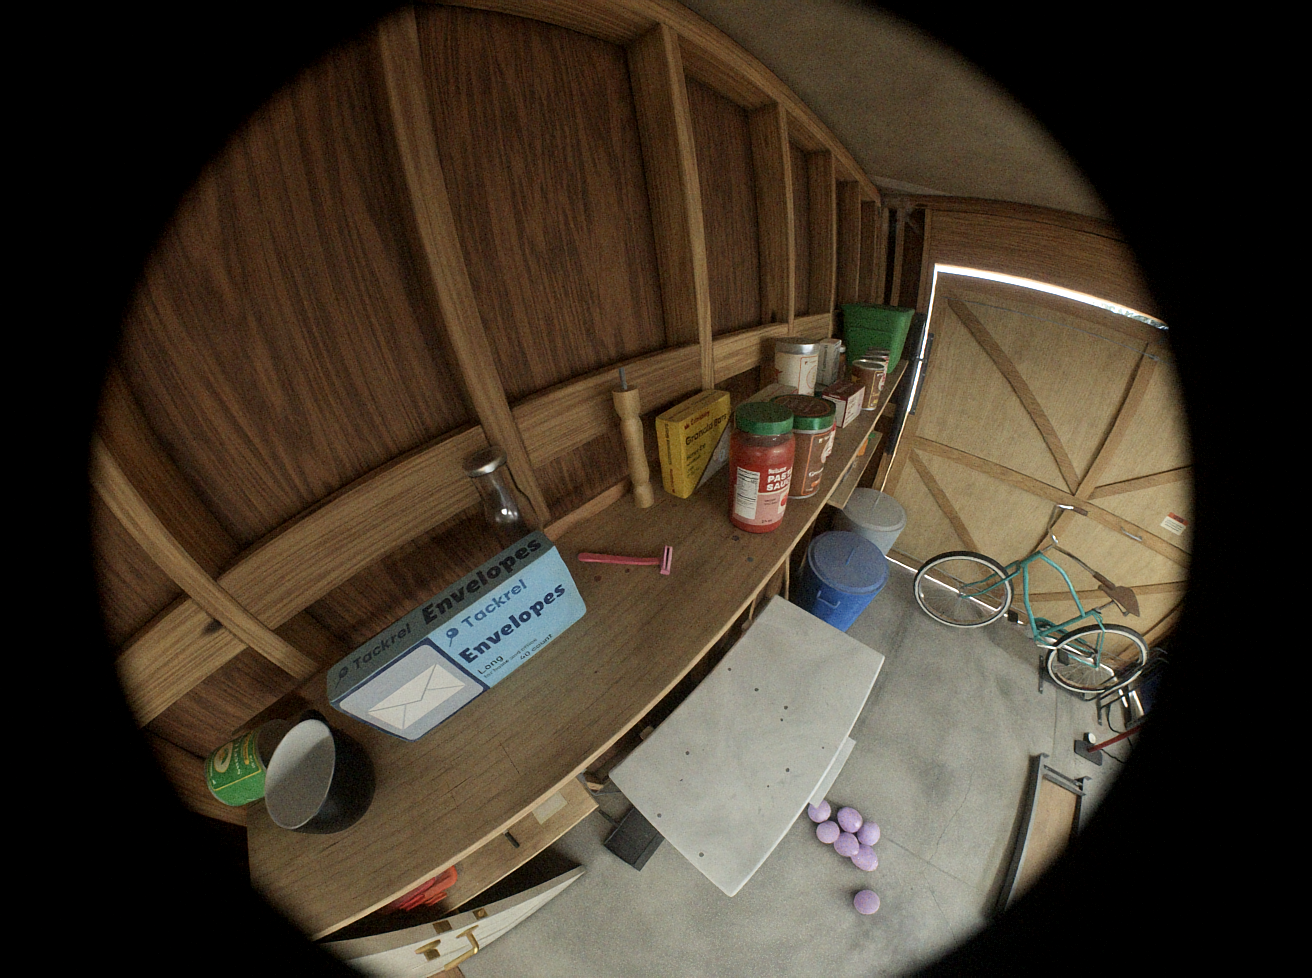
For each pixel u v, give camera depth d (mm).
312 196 151
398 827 154
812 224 772
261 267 150
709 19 196
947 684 1254
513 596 259
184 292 99
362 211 195
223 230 103
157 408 112
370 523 272
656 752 776
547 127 263
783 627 1050
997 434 1168
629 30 193
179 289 94
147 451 103
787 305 696
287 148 104
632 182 383
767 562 365
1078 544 909
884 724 1220
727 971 472
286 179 123
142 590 116
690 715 857
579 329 450
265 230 135
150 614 124
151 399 105
